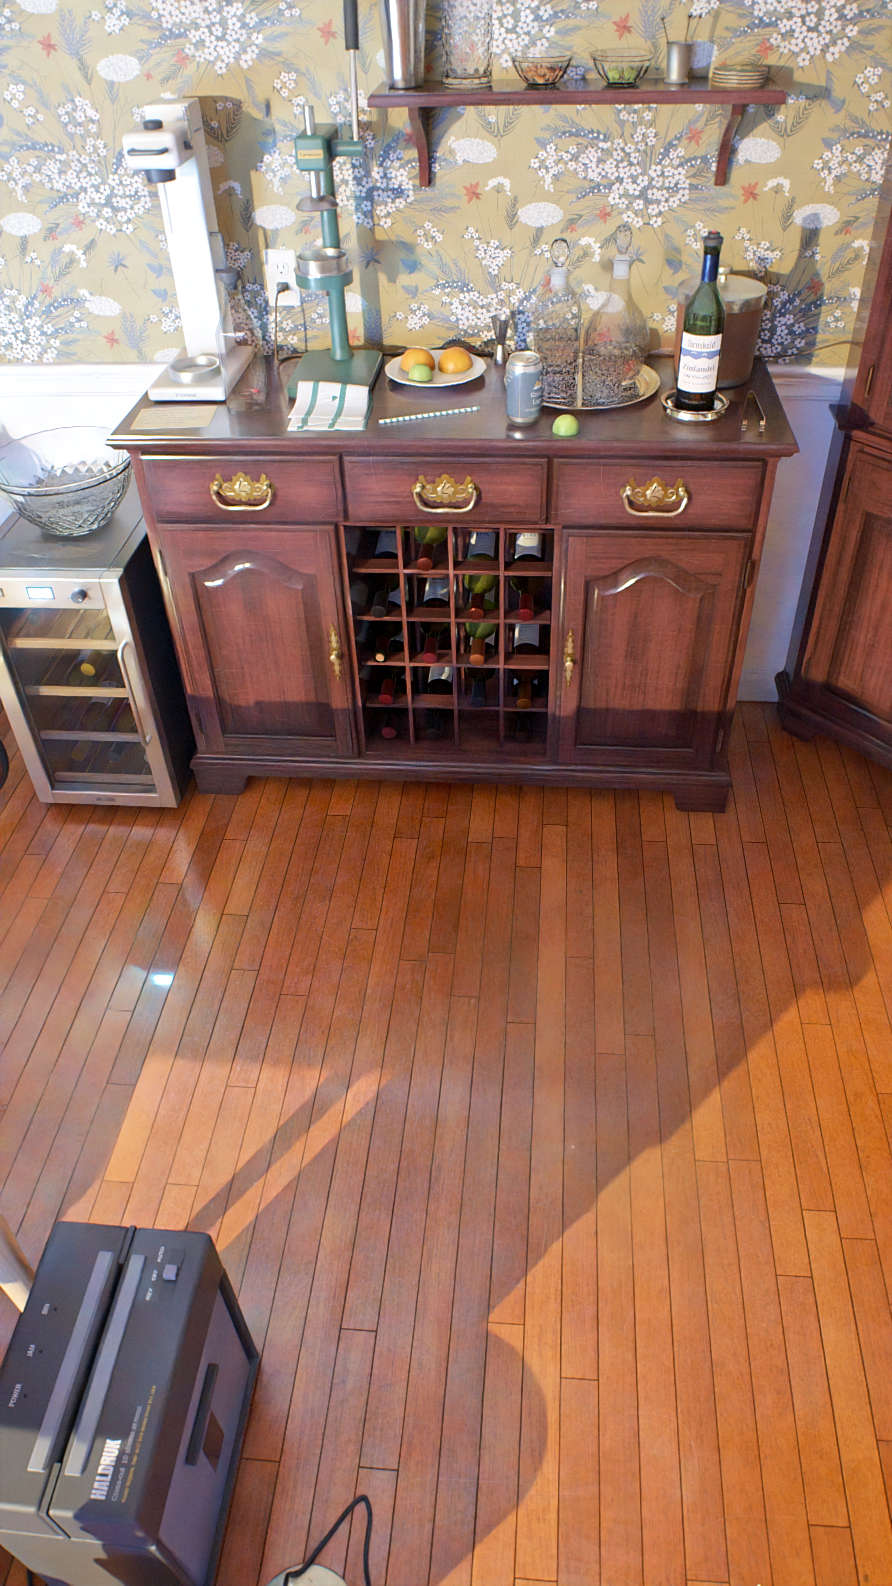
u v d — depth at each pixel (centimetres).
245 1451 151.4
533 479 200.6
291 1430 153.5
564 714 236.1
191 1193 182.3
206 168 204.1
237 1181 183.8
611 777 247.2
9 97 206.2
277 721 244.4
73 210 219.4
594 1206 178.7
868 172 202.7
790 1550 140.2
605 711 234.8
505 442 194.1
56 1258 132.3
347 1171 184.8
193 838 249.9
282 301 228.0
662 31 190.8
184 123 187.0
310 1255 173.5
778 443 190.4
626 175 207.0
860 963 216.5
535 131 203.3
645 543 207.3
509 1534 142.8
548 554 259.0
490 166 208.0
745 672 280.2
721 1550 140.5
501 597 224.2
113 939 226.7
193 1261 131.7
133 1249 133.0
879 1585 136.7
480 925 227.2
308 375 215.6
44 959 222.9
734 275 209.9
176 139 185.3
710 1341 161.5
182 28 196.5
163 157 186.4
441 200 212.8
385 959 220.8
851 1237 173.2
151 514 214.5
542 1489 146.9
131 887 238.3
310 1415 155.0
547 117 201.6
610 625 220.3
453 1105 194.3
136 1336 124.8
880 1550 139.7
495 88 188.3
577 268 219.1
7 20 197.5
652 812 252.6
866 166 202.1
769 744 270.8
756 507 201.3
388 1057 202.5
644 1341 161.8
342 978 217.3
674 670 226.2
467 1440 151.9
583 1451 150.4
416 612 231.1
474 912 230.1
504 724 257.5
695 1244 173.2
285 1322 165.4
